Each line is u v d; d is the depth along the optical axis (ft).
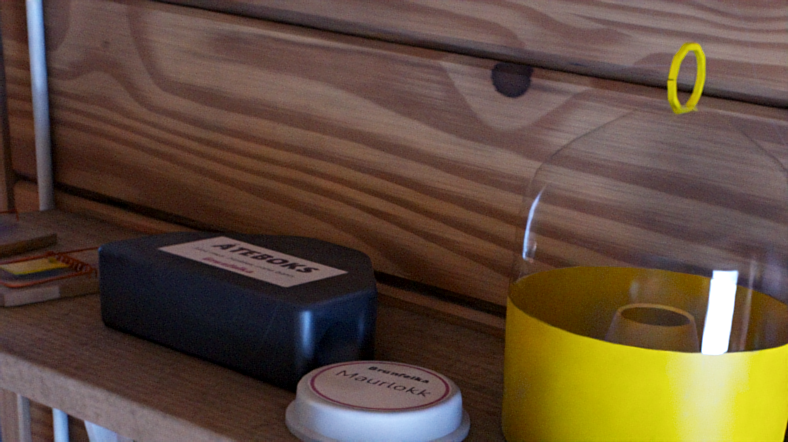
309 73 2.180
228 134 2.321
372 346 1.864
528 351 1.561
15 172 2.692
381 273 2.223
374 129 2.137
